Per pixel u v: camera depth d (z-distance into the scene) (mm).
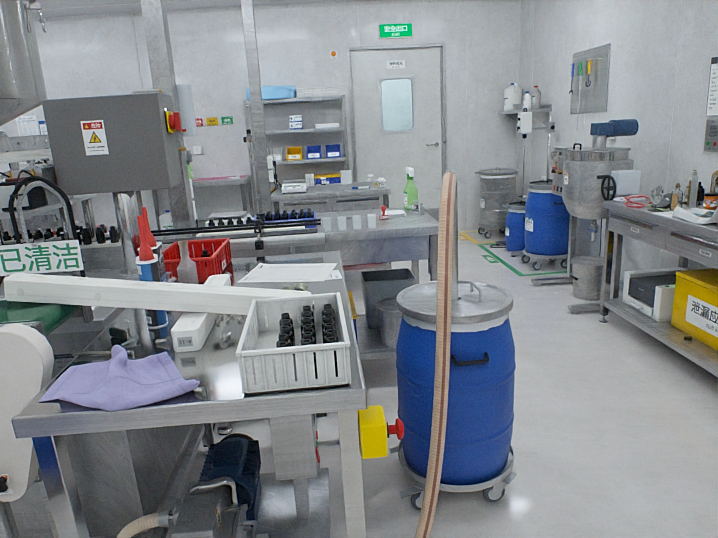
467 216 6110
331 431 2246
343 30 5473
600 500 1745
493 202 5556
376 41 5528
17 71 1729
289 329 1066
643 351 2813
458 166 5948
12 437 1052
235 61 5467
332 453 2093
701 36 2975
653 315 2875
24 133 5475
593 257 3755
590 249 4476
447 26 5544
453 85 5709
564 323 3259
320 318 1217
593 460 1952
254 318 1139
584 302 3600
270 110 5625
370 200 3837
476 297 1694
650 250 3635
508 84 5753
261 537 1478
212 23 5352
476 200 6068
